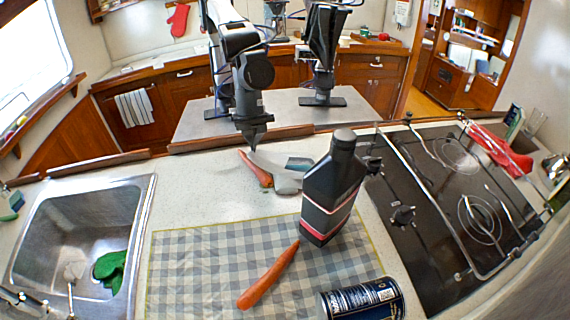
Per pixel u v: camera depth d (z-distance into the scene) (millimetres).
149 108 1488
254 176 537
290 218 446
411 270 338
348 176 279
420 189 476
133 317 282
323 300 258
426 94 2899
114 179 534
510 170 504
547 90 527
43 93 778
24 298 192
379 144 605
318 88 818
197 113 848
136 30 1430
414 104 2634
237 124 411
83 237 564
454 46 2266
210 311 309
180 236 416
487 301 245
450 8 1947
